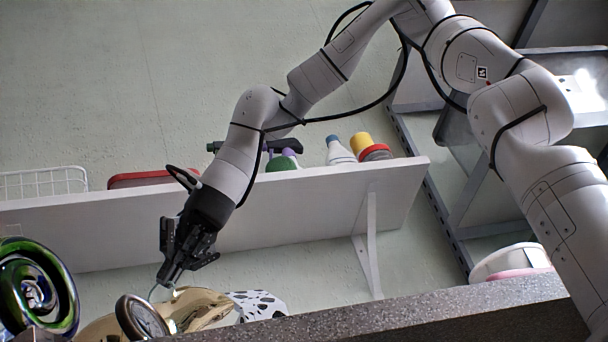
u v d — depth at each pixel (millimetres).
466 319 852
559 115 803
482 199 1638
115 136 1759
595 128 1532
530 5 1791
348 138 1880
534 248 1168
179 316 984
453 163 1882
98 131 1761
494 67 920
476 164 1526
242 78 1962
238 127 1195
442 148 1911
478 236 1706
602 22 1918
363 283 1601
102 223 1391
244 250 1607
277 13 2167
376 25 1169
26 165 1662
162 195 1373
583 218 711
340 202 1555
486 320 871
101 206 1350
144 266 1541
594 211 711
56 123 1756
